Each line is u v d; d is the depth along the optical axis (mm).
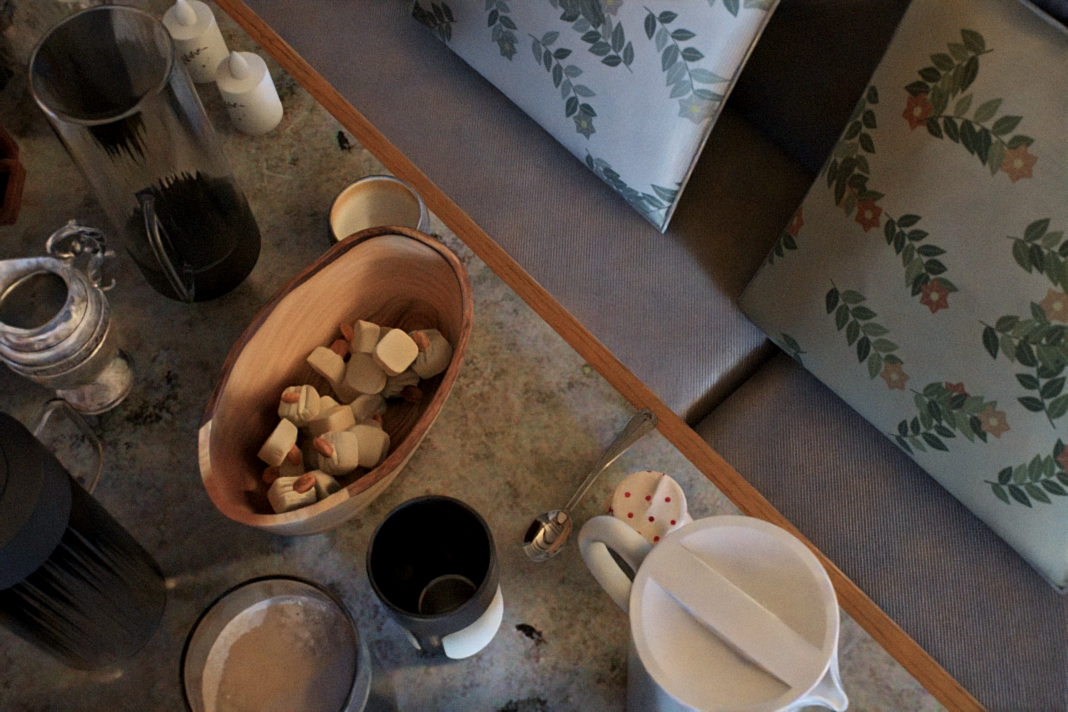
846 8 1307
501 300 1060
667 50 1300
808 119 1448
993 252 1119
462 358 941
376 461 934
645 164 1377
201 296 1049
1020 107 1085
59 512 771
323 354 973
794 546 682
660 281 1403
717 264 1410
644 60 1317
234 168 1133
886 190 1180
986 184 1111
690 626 672
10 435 757
